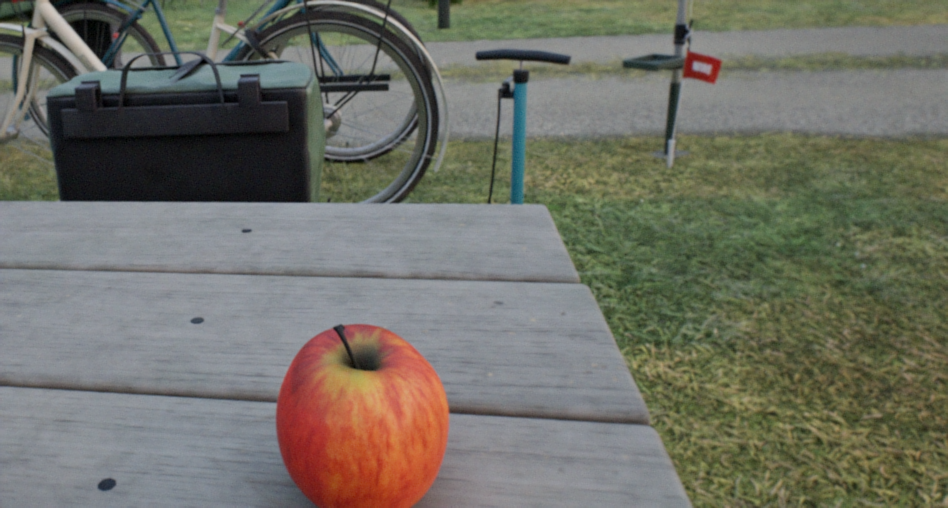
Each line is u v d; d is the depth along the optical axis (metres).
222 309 0.476
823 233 2.225
